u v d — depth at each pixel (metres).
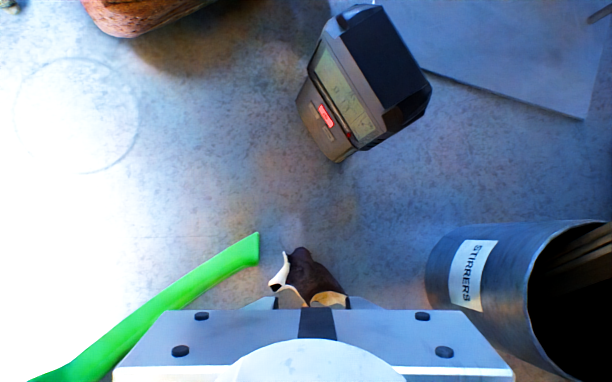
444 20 0.340
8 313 0.290
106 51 0.309
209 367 0.156
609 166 0.354
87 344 0.294
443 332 0.181
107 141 0.305
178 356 0.163
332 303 0.316
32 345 0.290
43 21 0.305
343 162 0.326
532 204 0.344
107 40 0.310
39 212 0.296
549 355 0.271
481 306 0.255
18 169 0.296
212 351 0.167
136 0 0.235
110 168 0.304
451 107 0.341
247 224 0.314
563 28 0.353
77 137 0.303
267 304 0.256
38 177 0.298
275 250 0.315
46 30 0.305
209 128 0.315
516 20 0.348
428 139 0.336
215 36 0.320
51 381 0.248
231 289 0.309
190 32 0.318
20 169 0.297
